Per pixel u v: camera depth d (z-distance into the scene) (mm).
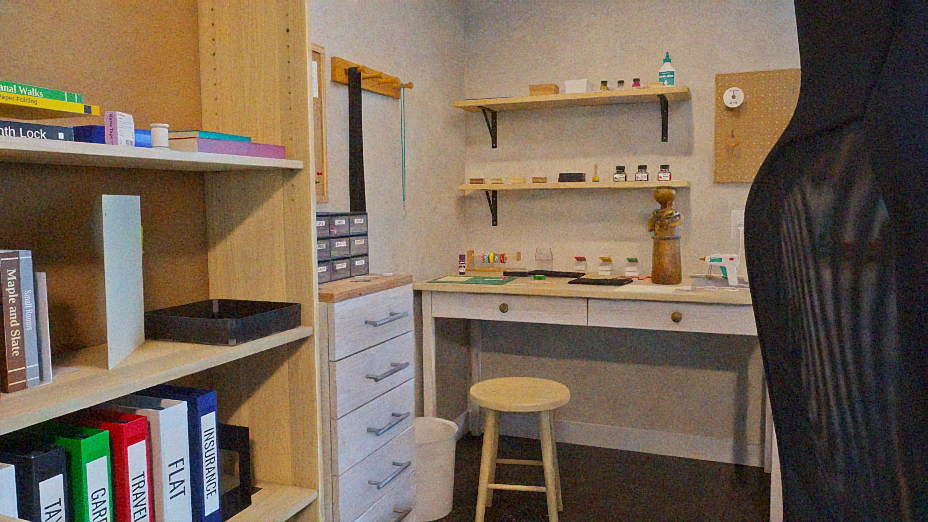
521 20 2895
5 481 856
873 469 363
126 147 1013
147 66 1374
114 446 1028
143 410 1096
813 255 426
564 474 2621
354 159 2071
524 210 2957
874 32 381
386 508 1780
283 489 1486
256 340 1310
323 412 1561
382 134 2332
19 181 1134
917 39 336
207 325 1267
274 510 1385
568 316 2342
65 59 1207
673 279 2405
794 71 2513
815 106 487
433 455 2219
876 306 309
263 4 1434
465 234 3066
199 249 1518
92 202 1264
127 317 1192
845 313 364
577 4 2804
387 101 2360
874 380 329
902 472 310
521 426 3031
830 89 458
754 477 2576
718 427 2734
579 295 2288
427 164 2675
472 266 2933
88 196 1255
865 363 340
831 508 508
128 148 1017
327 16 2008
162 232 1419
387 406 1773
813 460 545
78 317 1242
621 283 2379
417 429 2439
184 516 1137
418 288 2506
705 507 2330
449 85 2861
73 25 1220
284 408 1498
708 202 2680
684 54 2668
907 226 263
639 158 2763
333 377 1545
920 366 258
